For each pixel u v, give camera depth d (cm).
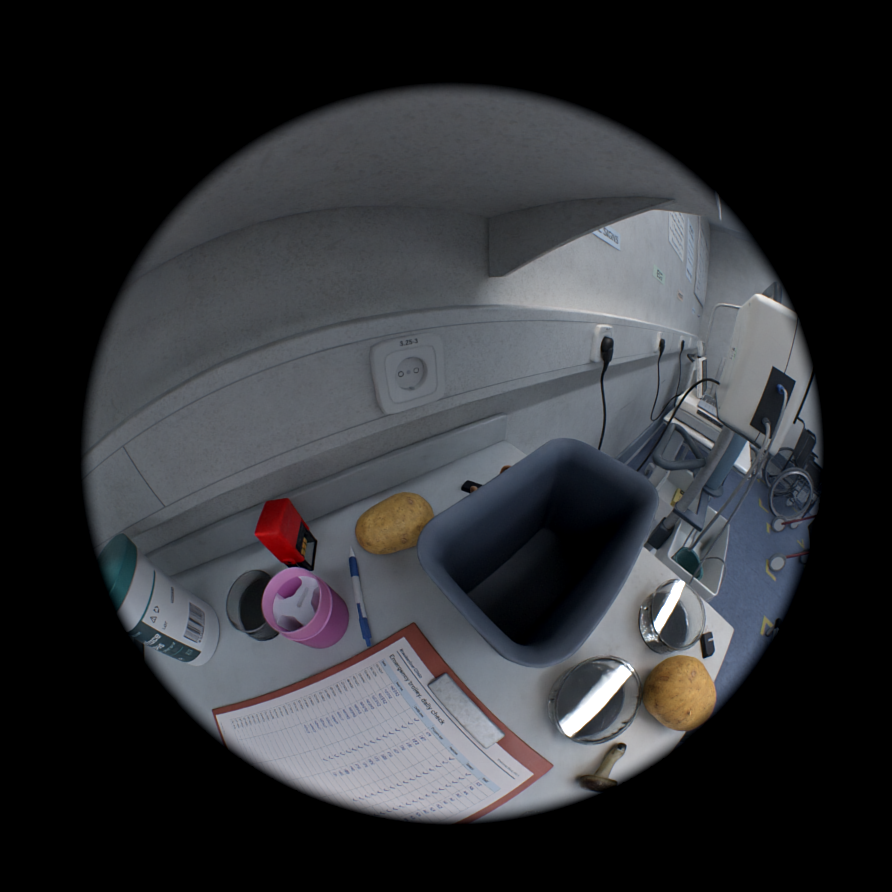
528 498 23.5
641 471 164.8
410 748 10.8
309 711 12.3
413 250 23.2
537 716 13.1
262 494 28.6
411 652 19.3
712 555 38.1
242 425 18.4
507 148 7.6
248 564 26.1
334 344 20.2
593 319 38.8
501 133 5.9
